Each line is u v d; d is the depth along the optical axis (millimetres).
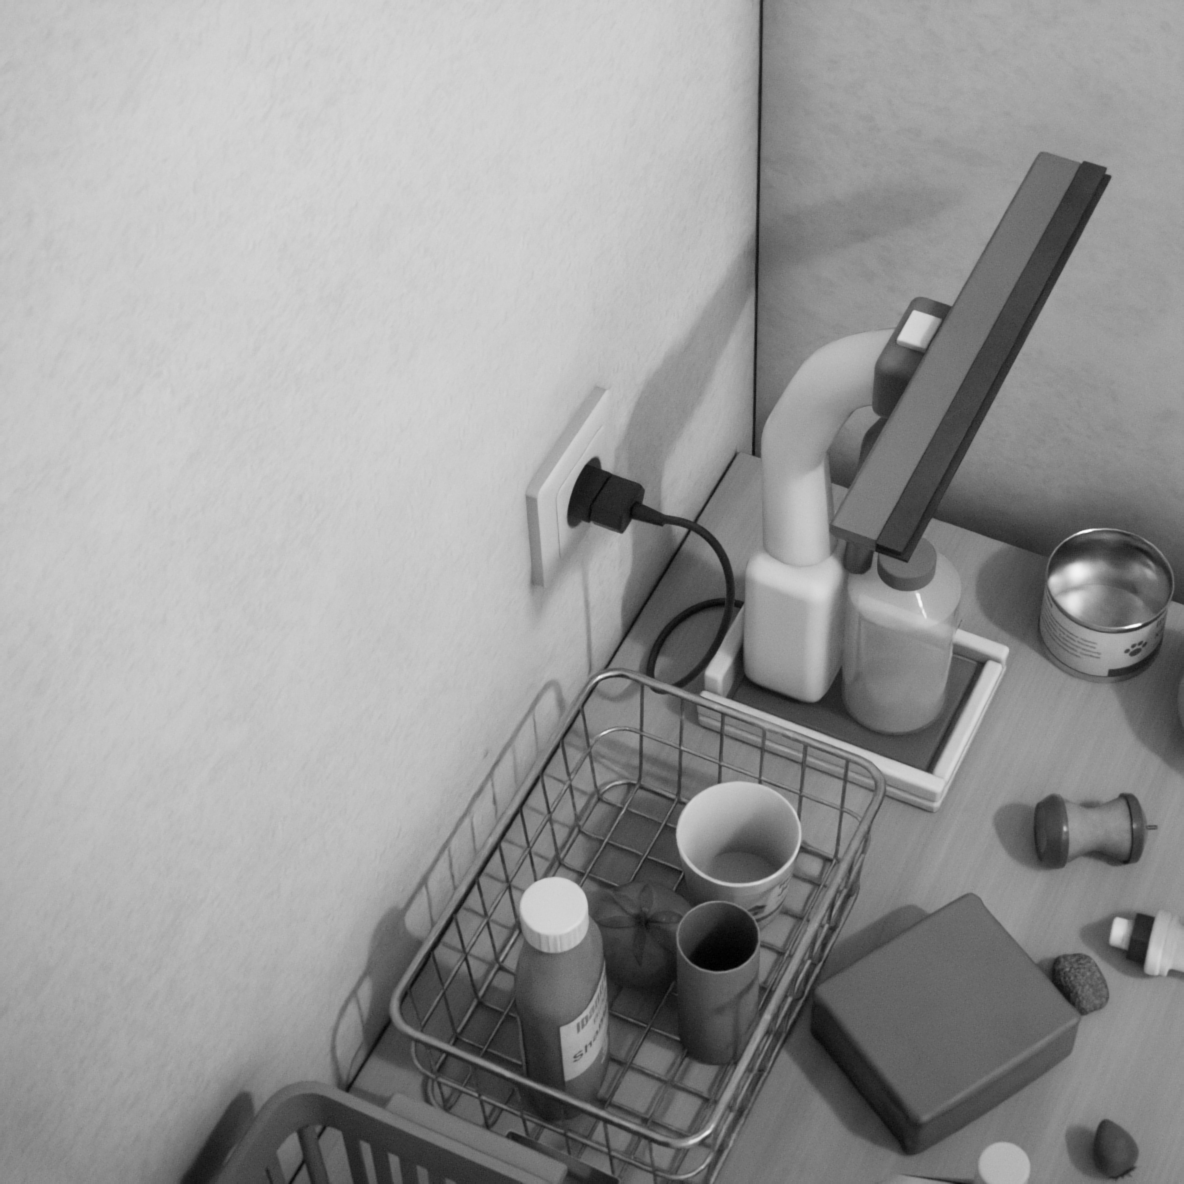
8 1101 987
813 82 1419
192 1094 1155
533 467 1304
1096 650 1495
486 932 1406
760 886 1354
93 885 996
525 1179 1151
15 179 790
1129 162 1361
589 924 1254
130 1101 1094
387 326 1083
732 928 1320
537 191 1188
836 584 1412
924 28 1357
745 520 1600
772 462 1357
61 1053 1017
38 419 848
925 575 1384
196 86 873
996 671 1497
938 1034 1315
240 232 936
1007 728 1496
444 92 1059
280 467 1031
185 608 993
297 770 1148
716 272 1481
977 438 1570
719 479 1626
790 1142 1324
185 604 992
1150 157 1352
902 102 1401
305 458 1050
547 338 1263
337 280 1024
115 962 1037
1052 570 1524
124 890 1023
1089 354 1477
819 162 1461
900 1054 1308
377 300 1065
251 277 955
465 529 1244
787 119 1448
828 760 1462
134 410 906
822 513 1387
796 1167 1314
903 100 1399
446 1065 1352
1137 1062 1354
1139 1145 1322
